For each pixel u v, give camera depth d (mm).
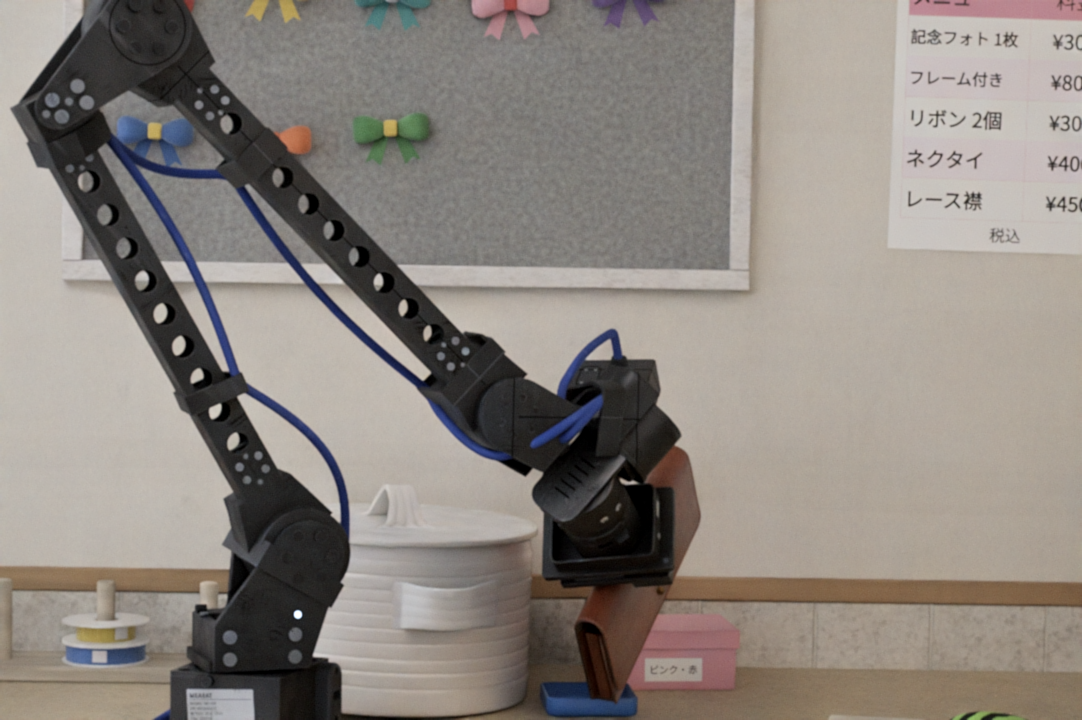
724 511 2412
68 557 2413
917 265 2399
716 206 2386
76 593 2413
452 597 2114
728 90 2380
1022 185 2394
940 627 2417
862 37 2387
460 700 2153
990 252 2398
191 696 1917
